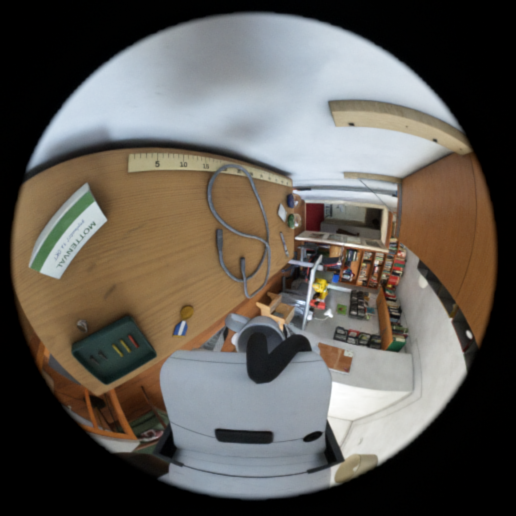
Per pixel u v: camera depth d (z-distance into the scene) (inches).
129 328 6.00
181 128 5.52
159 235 7.67
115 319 5.29
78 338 2.58
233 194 12.37
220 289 12.98
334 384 40.45
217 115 5.09
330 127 5.90
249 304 75.36
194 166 8.32
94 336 3.50
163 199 7.38
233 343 66.05
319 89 2.65
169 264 8.56
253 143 9.67
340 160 12.09
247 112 5.14
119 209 5.18
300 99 3.71
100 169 3.40
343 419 42.81
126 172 4.86
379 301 81.47
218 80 2.37
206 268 11.31
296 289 129.83
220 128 6.64
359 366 43.05
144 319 7.09
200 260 10.71
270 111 5.06
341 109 3.21
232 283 14.28
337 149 9.30
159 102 2.60
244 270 14.85
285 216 21.67
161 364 33.82
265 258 18.96
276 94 3.53
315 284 66.72
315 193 58.11
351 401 35.90
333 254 118.95
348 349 54.89
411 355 30.11
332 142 8.12
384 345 47.57
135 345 6.04
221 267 12.71
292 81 2.48
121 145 4.28
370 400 27.92
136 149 4.78
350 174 15.97
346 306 95.90
